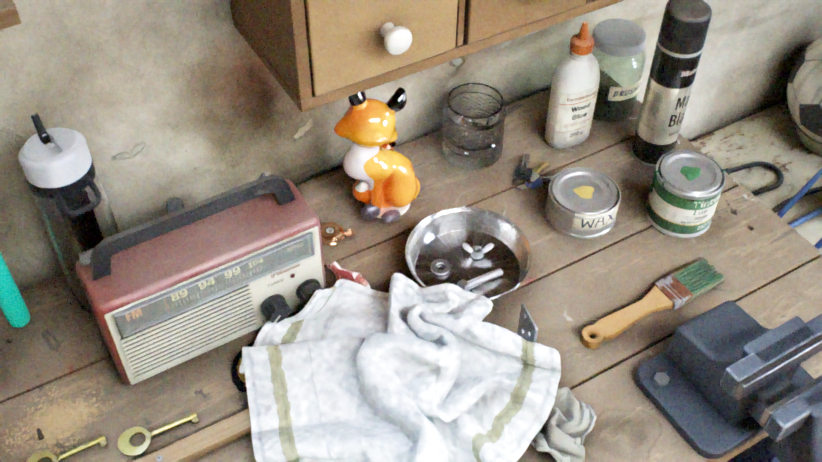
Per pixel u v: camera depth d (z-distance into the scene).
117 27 0.944
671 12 1.087
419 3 0.894
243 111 1.104
